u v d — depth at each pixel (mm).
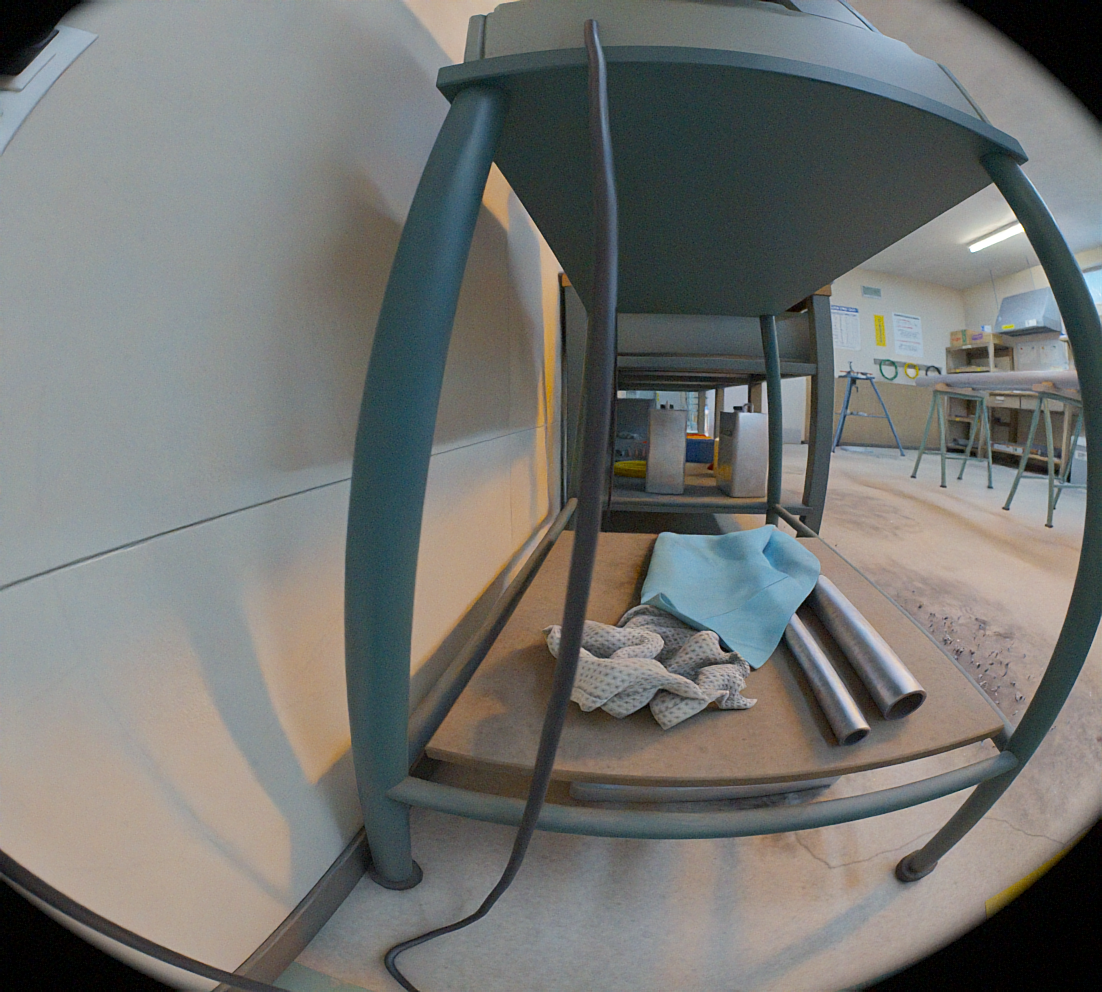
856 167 177
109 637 108
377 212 267
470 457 497
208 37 61
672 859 226
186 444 155
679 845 244
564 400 1136
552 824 161
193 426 158
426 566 395
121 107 58
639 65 123
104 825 57
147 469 136
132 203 95
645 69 126
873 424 3971
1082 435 1612
